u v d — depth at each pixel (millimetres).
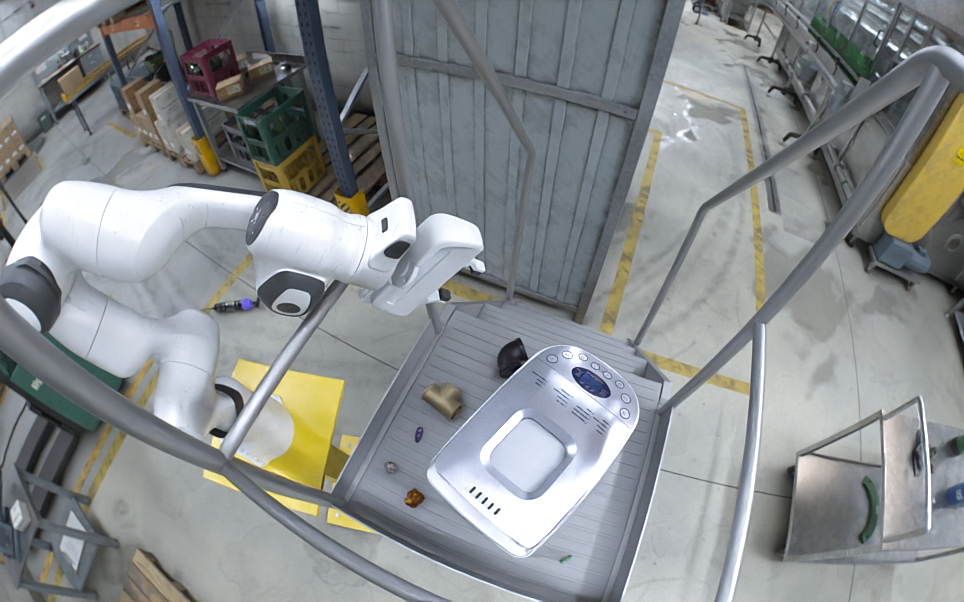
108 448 1150
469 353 970
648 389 952
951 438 1001
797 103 5002
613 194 1507
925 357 2202
